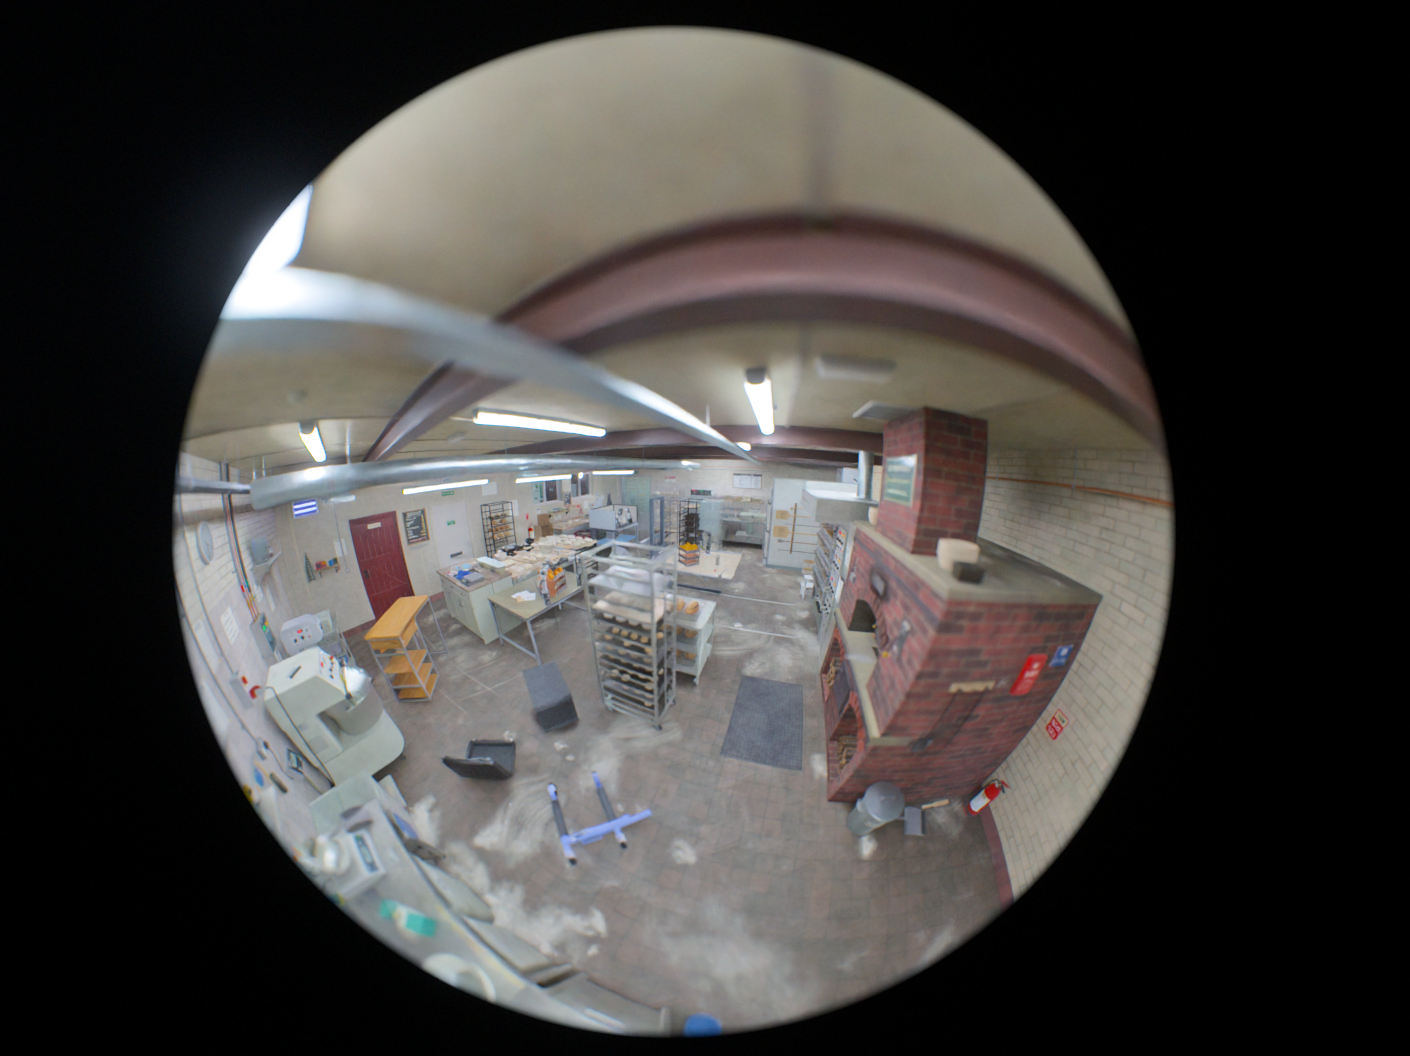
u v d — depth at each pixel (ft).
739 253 1.098
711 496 27.916
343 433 3.253
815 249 0.919
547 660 10.191
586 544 18.330
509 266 1.143
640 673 6.776
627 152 0.443
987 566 3.099
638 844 3.541
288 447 2.106
